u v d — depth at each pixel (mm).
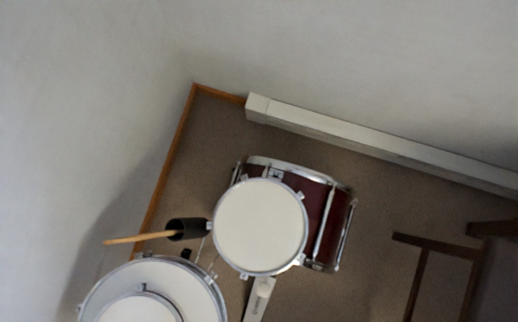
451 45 881
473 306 979
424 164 1571
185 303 990
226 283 1663
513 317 954
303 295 1648
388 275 1652
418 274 1367
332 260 1374
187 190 1731
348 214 1480
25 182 794
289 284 1656
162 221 1712
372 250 1670
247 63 1335
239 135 1766
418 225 1682
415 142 1548
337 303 1639
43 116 786
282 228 1076
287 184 1304
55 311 1100
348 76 1189
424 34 874
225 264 1676
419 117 1319
